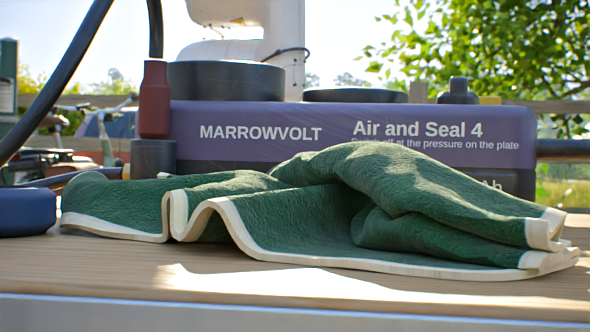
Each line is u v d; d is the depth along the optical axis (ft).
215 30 3.786
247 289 0.693
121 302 0.680
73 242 1.042
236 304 0.673
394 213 0.893
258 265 0.858
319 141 1.678
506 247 0.831
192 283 0.718
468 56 23.234
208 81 1.748
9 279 0.713
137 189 1.166
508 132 1.619
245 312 0.665
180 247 1.016
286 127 1.689
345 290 0.702
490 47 22.682
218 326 0.668
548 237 0.804
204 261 0.880
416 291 0.707
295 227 0.987
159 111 1.662
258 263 0.875
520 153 1.621
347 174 0.988
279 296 0.672
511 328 0.636
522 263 0.804
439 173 0.943
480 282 0.774
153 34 1.673
